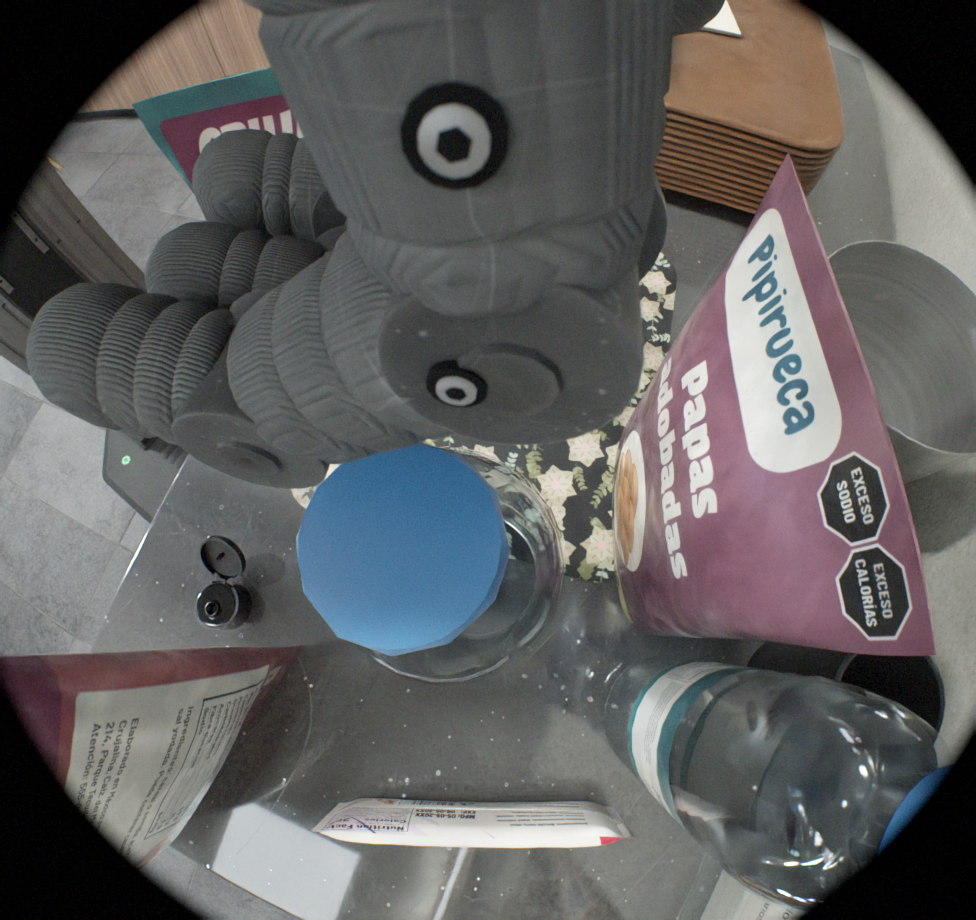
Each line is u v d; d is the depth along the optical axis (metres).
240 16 1.199
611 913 0.221
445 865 0.231
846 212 0.386
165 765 0.145
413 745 0.252
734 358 0.146
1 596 1.101
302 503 0.296
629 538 0.227
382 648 0.067
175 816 0.164
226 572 0.267
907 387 0.272
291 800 0.241
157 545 0.290
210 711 0.169
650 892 0.224
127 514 1.185
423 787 0.245
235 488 0.303
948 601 0.238
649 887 0.225
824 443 0.114
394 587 0.069
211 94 0.144
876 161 0.414
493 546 0.070
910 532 0.087
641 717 0.187
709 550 0.145
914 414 0.268
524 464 0.304
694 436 0.158
